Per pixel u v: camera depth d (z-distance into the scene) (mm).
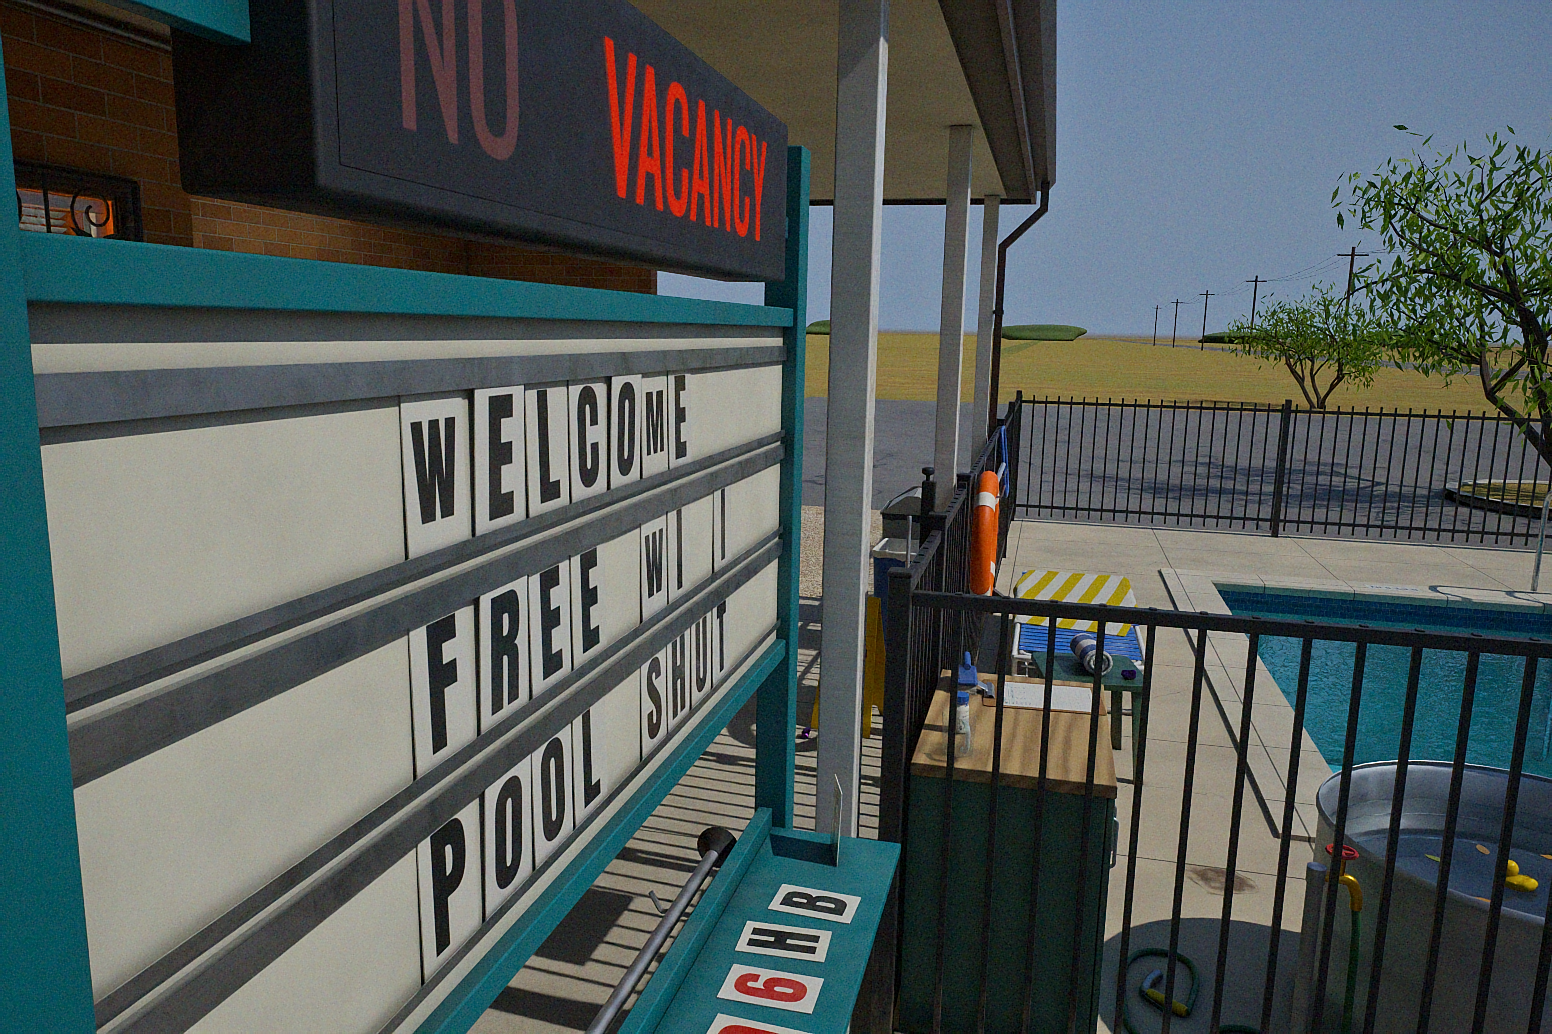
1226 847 3858
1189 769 2311
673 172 1305
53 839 552
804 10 2825
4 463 513
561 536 1160
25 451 523
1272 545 9555
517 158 932
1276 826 3988
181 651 654
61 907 559
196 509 671
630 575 1389
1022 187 6278
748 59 3352
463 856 1013
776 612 2180
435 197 815
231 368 679
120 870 632
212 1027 713
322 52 682
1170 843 3879
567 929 3243
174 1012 667
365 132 728
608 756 1355
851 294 2263
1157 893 3528
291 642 750
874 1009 2567
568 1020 2819
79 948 572
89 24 2968
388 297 816
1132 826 2361
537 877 1156
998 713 2394
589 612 1260
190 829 683
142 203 3204
